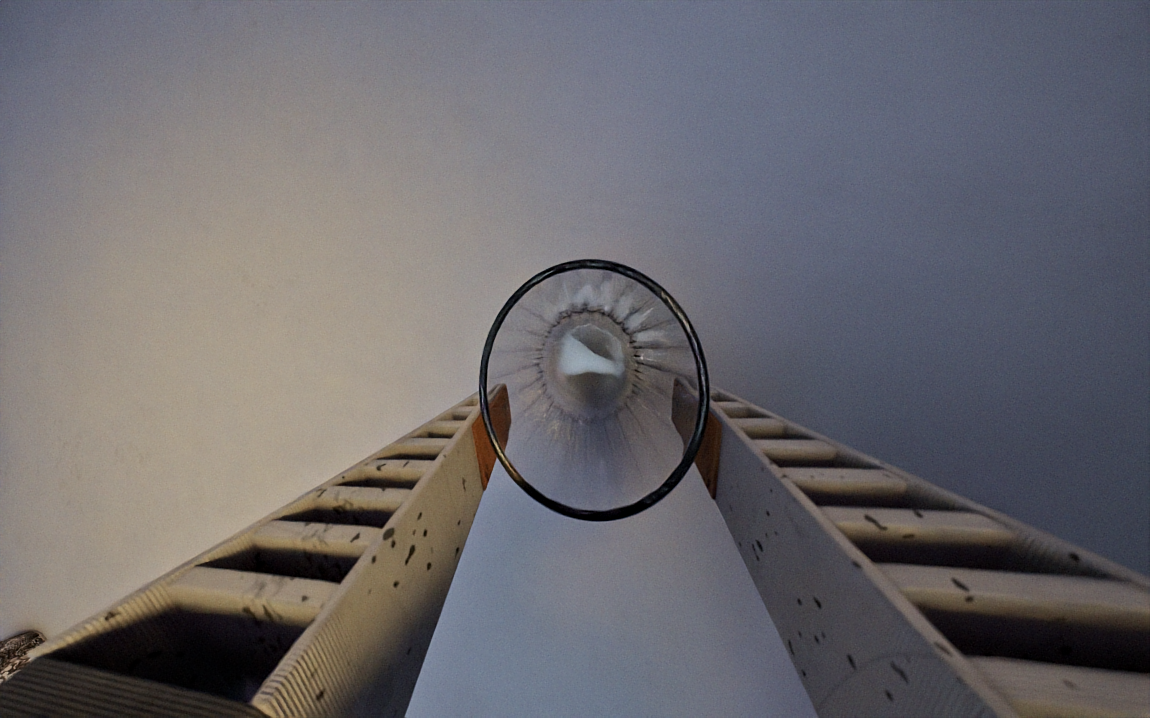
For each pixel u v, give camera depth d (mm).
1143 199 127
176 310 239
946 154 142
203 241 238
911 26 148
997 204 137
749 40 163
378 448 195
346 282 207
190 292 237
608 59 178
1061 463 127
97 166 270
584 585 164
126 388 246
